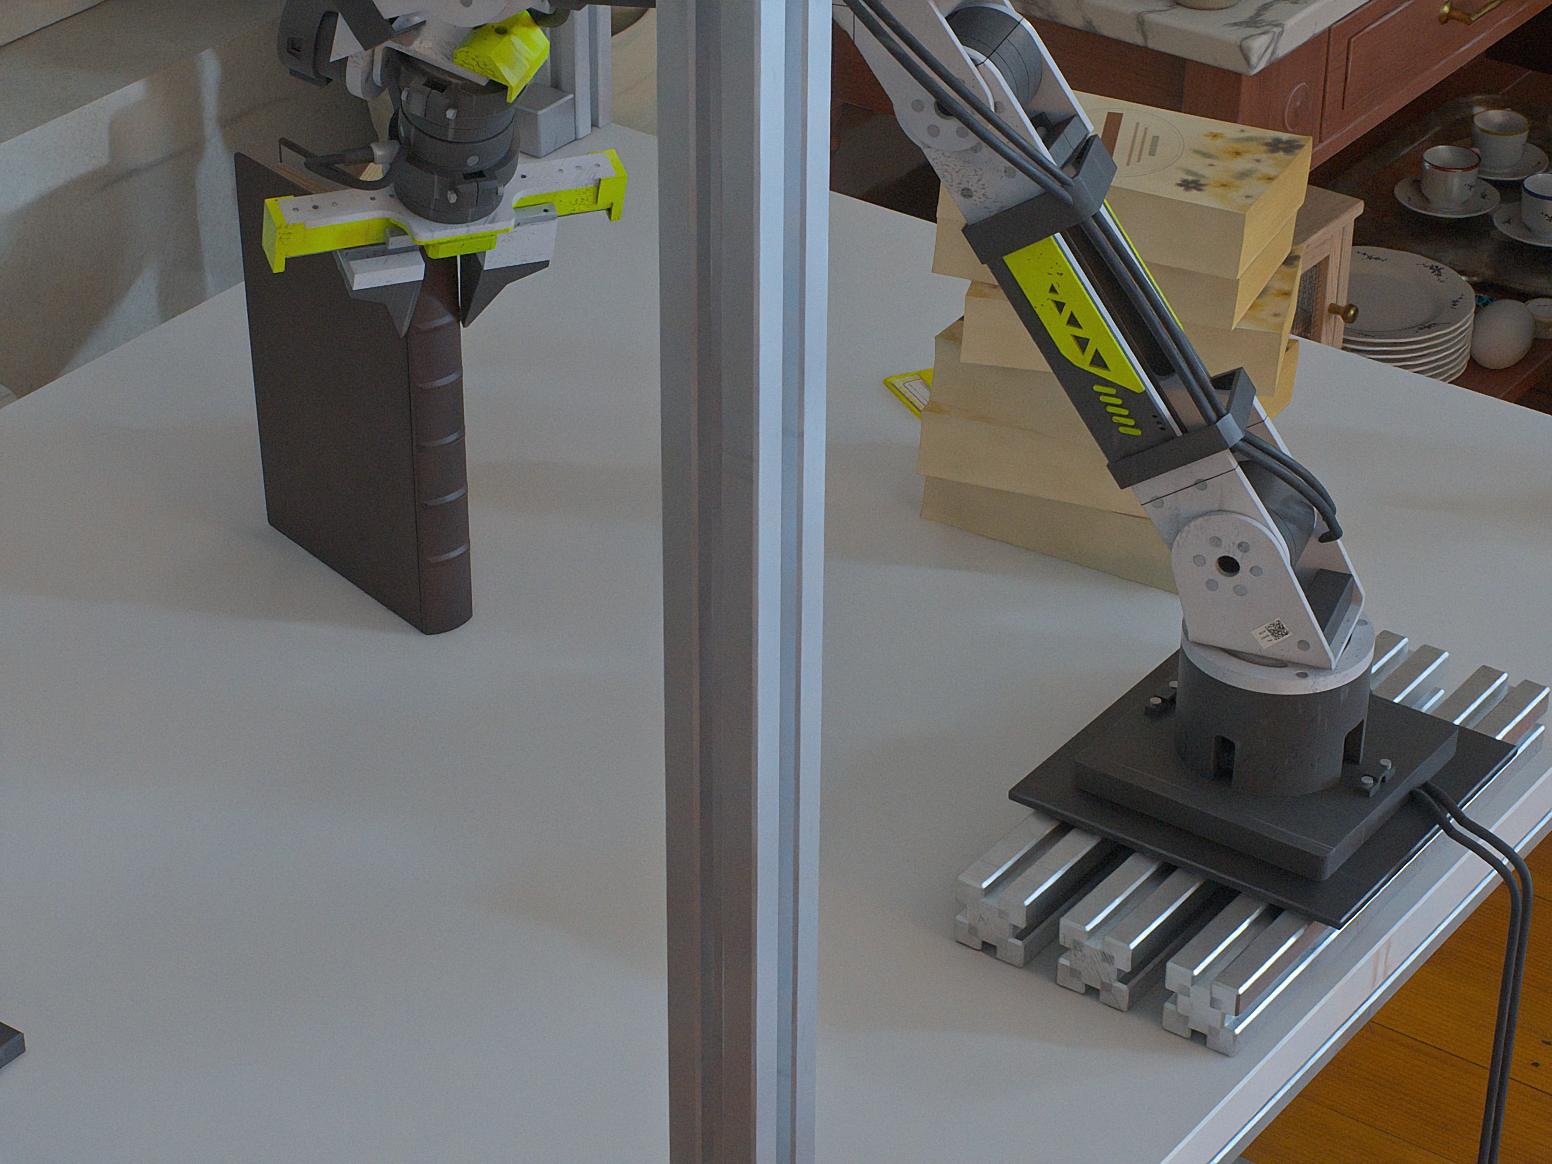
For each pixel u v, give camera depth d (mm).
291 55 1858
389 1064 1759
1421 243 4028
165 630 2084
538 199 1938
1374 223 4069
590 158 1951
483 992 1807
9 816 1930
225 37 2781
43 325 2711
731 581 1249
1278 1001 1790
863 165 3569
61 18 2801
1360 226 4063
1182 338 1754
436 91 1830
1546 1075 3172
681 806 1312
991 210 1760
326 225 1897
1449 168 4047
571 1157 1703
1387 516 2202
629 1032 1781
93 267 2735
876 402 2317
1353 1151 3086
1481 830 1828
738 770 1287
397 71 1848
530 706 2022
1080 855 1840
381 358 2014
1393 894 1874
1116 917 1807
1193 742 1858
